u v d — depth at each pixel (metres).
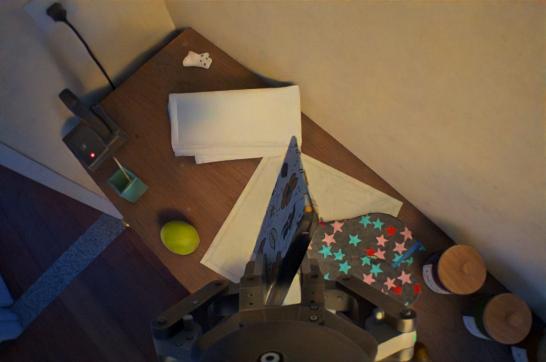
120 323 1.385
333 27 0.433
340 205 0.654
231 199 0.678
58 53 0.707
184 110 0.632
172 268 0.647
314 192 0.666
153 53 0.932
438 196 0.548
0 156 0.754
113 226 1.517
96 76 0.836
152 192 0.696
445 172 0.483
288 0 0.458
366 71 0.454
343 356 0.110
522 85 0.280
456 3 0.273
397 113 0.471
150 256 1.463
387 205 0.646
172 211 0.681
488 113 0.338
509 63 0.275
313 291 0.183
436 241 0.618
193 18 0.767
